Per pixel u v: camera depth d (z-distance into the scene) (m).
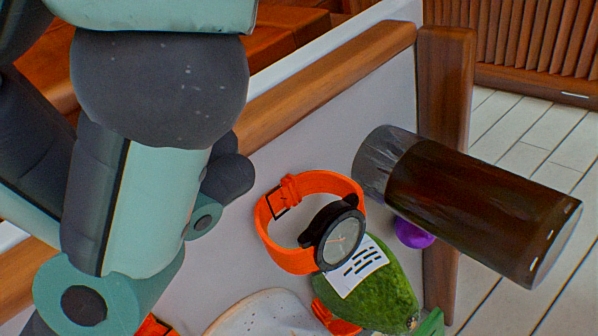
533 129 0.773
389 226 0.361
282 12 0.316
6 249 0.149
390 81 0.268
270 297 0.264
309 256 0.188
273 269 0.269
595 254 0.535
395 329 0.227
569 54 0.725
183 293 0.221
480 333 0.495
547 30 0.732
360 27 0.230
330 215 0.184
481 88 0.945
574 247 0.551
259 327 0.237
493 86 0.922
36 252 0.138
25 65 0.490
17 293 0.130
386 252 0.255
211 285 0.234
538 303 0.504
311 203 0.266
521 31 0.772
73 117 0.226
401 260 0.415
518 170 0.698
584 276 0.515
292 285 0.293
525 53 0.800
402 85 0.279
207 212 0.079
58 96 0.212
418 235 0.331
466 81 0.251
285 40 0.272
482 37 0.856
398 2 0.246
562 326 0.475
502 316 0.504
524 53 0.801
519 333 0.482
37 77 0.410
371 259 0.243
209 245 0.219
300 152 0.237
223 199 0.081
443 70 0.258
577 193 0.623
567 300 0.497
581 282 0.510
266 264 0.261
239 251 0.238
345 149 0.266
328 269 0.196
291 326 0.240
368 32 0.218
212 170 0.083
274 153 0.223
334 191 0.237
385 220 0.351
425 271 0.463
